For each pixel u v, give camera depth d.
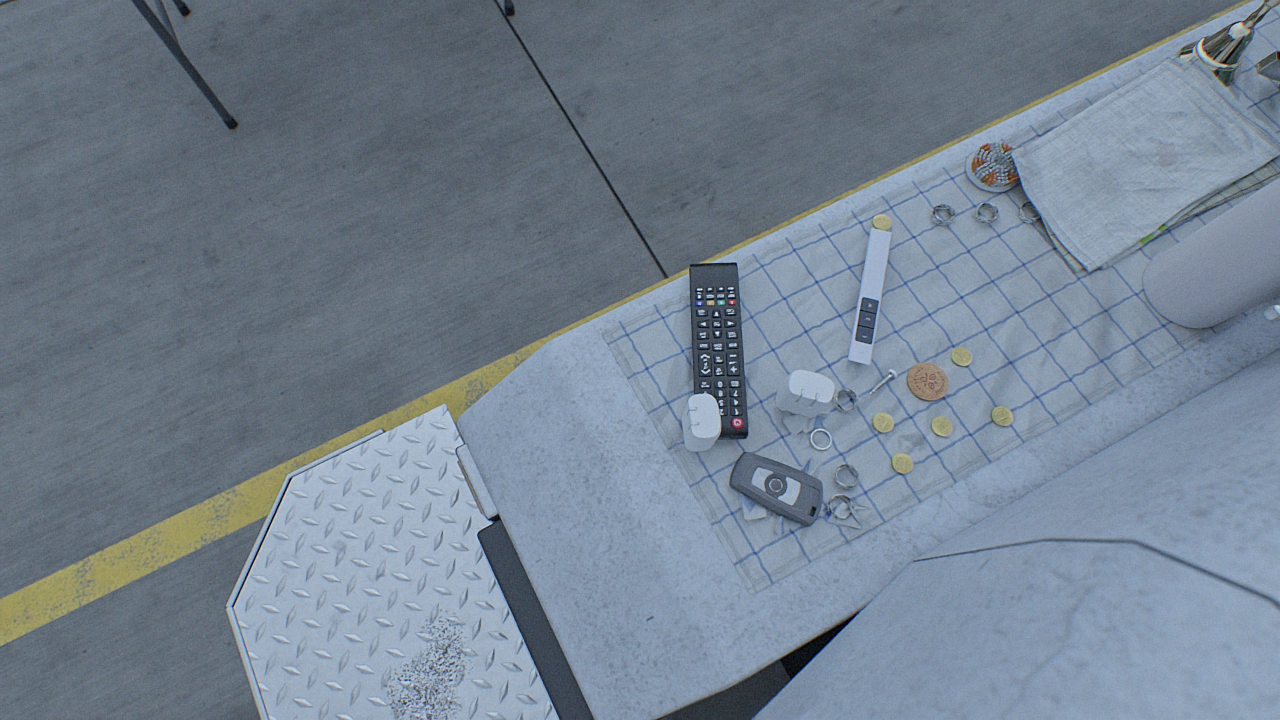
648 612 0.615
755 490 0.613
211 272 1.834
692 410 0.585
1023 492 0.622
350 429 1.685
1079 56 2.023
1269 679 0.279
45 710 1.488
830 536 0.611
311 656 0.810
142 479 1.652
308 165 1.941
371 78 2.039
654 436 0.644
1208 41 0.753
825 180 1.897
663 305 0.687
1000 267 0.695
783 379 0.660
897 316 0.679
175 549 1.596
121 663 1.517
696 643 0.590
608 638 0.638
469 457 0.743
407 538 0.853
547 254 1.836
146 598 1.562
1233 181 0.711
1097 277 0.690
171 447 1.677
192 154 1.960
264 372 1.738
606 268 1.819
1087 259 0.688
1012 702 0.324
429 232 1.864
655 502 0.624
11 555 1.598
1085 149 0.732
